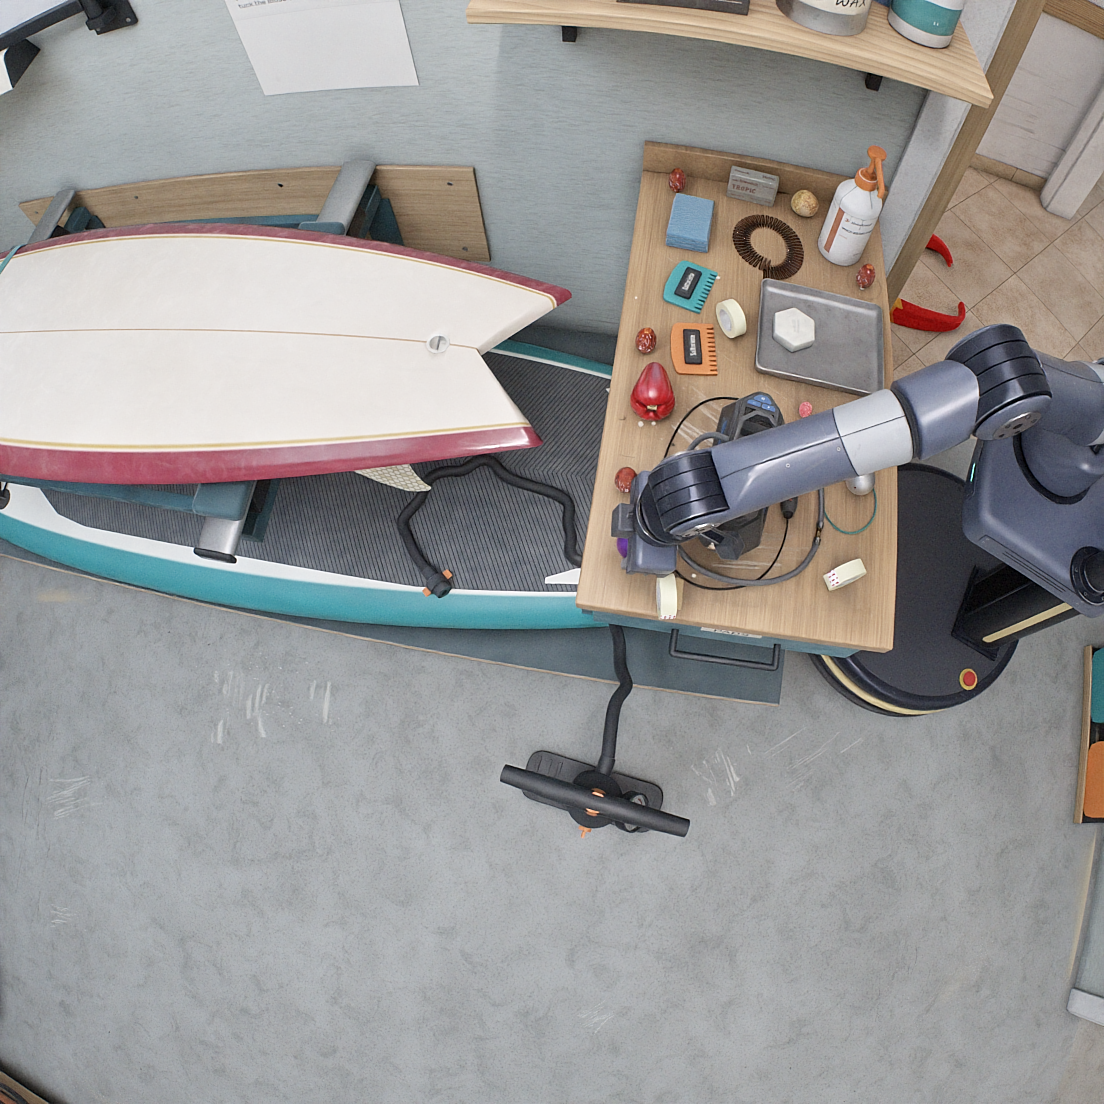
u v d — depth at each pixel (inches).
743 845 62.63
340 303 39.16
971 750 63.30
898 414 24.43
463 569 55.32
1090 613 35.08
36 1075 55.86
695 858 62.60
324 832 65.04
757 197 43.00
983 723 63.98
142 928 62.28
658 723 66.54
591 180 47.54
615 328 65.40
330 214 45.80
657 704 67.07
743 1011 57.67
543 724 67.15
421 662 69.49
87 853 64.82
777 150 40.99
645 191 44.24
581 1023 58.39
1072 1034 51.86
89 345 40.19
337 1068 57.58
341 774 66.66
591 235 53.47
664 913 61.23
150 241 43.03
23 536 59.36
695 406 39.04
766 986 58.27
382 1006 59.63
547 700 67.79
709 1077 55.74
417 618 55.70
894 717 65.02
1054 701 63.82
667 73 36.95
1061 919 56.59
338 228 43.99
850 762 64.12
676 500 26.59
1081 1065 50.22
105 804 66.45
